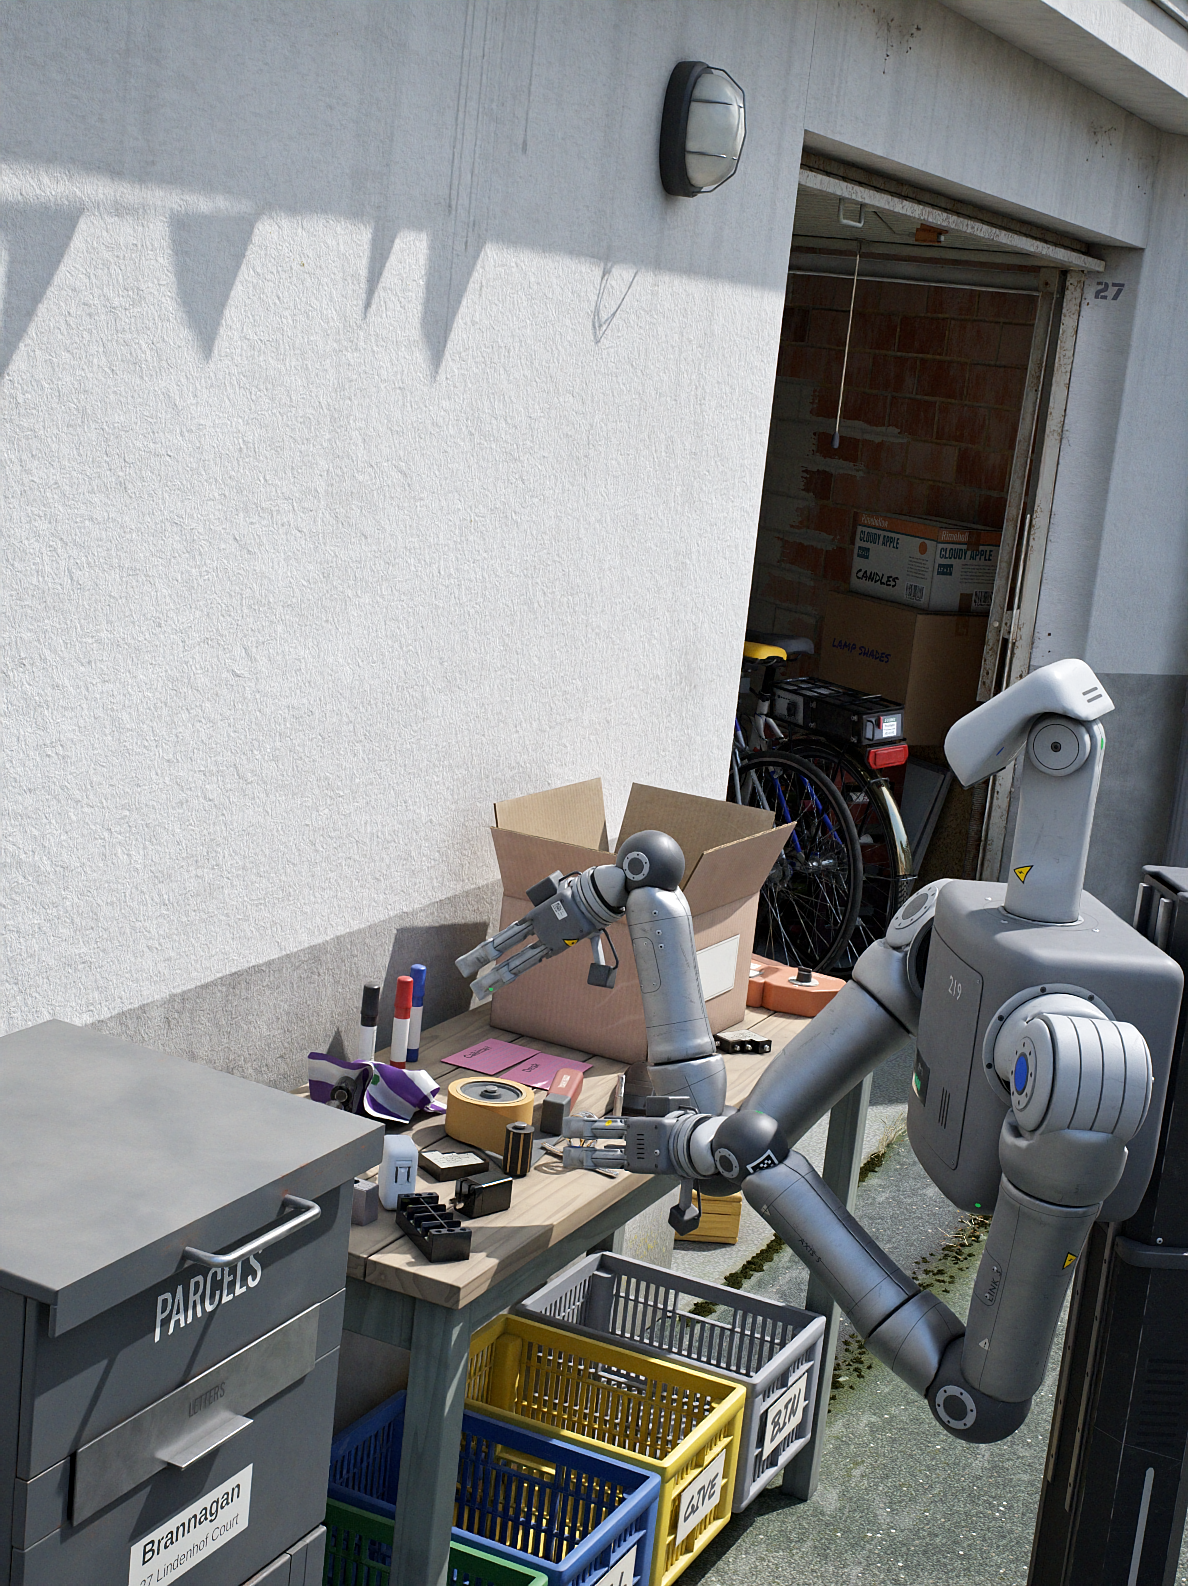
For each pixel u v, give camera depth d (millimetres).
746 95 3491
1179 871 2248
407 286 2707
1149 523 6167
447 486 2878
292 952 2743
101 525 2269
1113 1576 2262
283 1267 1962
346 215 2563
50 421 2172
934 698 6654
